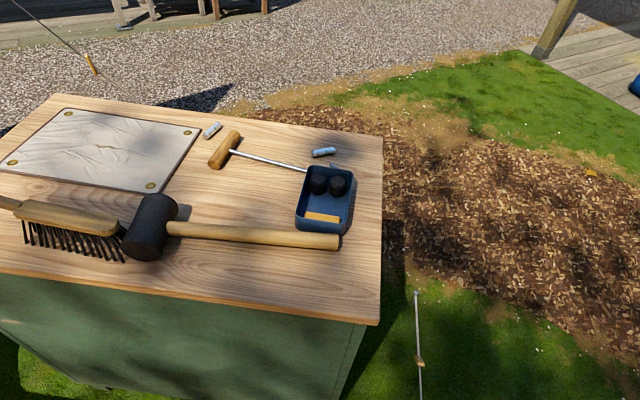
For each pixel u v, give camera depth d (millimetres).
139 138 732
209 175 683
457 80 2599
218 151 696
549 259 1569
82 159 678
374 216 647
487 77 2655
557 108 2448
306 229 601
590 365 1268
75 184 640
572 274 1525
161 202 559
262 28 2916
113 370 872
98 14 2841
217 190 659
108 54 2438
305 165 724
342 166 731
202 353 708
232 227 564
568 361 1272
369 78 2509
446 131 2153
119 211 608
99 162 677
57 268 528
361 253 591
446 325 1325
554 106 2462
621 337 1349
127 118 773
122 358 791
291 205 649
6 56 2315
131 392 1096
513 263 1539
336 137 794
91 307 600
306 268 563
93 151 695
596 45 3248
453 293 1414
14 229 567
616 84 2756
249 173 695
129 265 541
